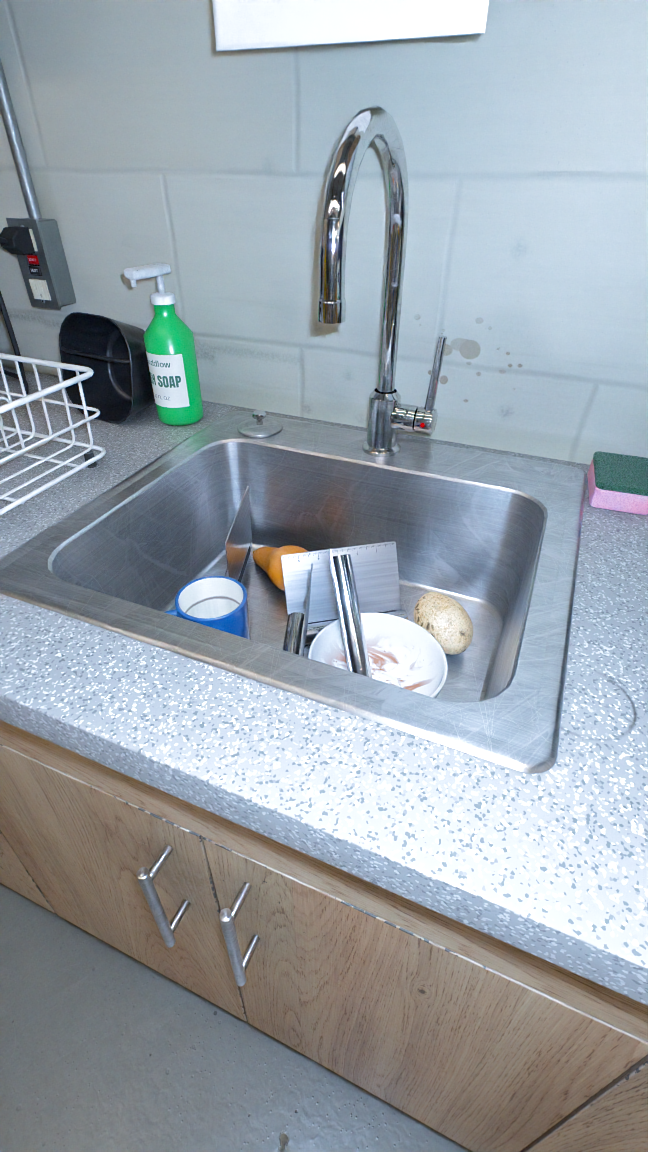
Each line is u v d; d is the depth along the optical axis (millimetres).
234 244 767
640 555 571
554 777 365
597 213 595
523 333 686
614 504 638
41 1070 940
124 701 414
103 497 656
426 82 591
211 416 875
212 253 787
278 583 763
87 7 679
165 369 787
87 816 621
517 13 536
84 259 874
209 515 819
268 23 506
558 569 546
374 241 695
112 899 779
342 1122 891
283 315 796
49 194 836
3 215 889
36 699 416
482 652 696
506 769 369
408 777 364
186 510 764
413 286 706
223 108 680
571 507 642
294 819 342
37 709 408
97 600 505
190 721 400
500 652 634
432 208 652
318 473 776
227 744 384
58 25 703
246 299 805
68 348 850
